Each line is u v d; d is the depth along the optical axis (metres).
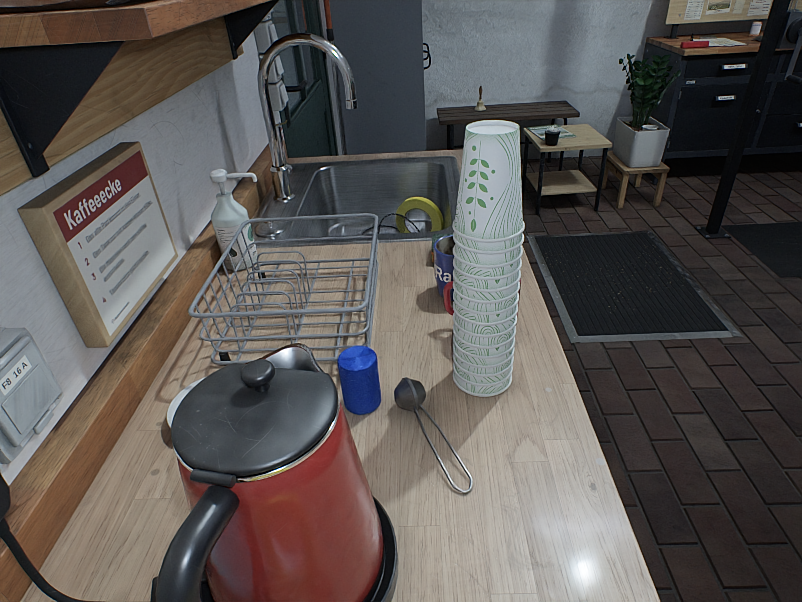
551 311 2.387
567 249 2.854
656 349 2.127
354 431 0.638
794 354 2.063
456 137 4.032
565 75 3.776
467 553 0.501
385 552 0.492
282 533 0.357
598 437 1.764
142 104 0.766
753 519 1.487
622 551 0.494
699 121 3.315
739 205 3.213
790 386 1.920
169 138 0.908
